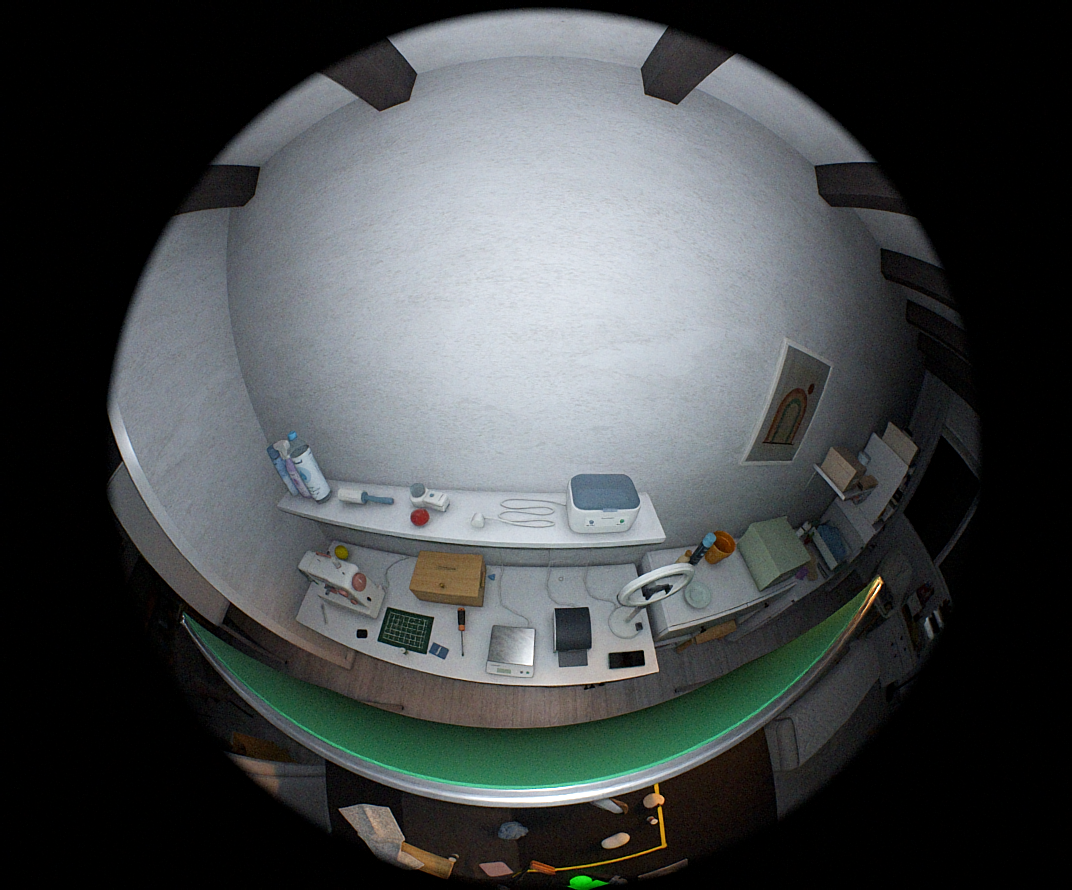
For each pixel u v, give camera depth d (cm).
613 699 101.1
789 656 27.5
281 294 39.5
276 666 64.5
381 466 78.3
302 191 21.0
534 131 25.0
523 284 49.0
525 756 21.4
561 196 36.5
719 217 34.6
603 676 68.3
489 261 45.5
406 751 15.3
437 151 26.3
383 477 81.2
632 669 69.5
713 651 116.4
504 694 105.0
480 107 18.5
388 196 31.8
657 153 26.5
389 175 28.0
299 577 81.6
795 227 28.2
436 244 41.9
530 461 77.2
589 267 46.6
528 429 70.8
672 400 65.4
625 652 75.3
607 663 72.7
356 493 69.8
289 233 28.4
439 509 72.1
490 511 75.1
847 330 42.0
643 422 69.6
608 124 22.6
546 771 14.5
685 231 38.9
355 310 48.4
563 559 109.9
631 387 63.5
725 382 61.3
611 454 76.0
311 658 87.4
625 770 11.5
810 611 111.7
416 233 39.5
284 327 46.0
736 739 10.3
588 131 24.6
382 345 55.0
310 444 72.3
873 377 49.0
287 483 66.0
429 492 73.9
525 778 12.3
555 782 10.9
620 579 105.1
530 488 83.6
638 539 67.0
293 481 65.3
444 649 74.2
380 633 73.7
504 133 25.1
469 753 21.1
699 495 88.1
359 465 78.1
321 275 40.3
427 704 90.8
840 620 20.2
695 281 46.2
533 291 50.0
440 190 33.6
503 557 108.8
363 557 103.7
